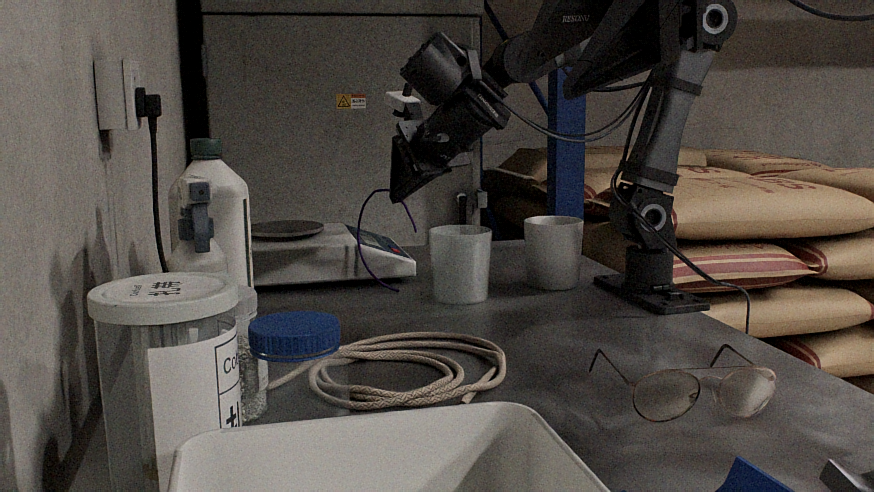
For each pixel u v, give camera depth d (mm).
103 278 962
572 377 814
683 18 592
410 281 1229
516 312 1053
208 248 768
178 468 362
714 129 3719
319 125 2498
